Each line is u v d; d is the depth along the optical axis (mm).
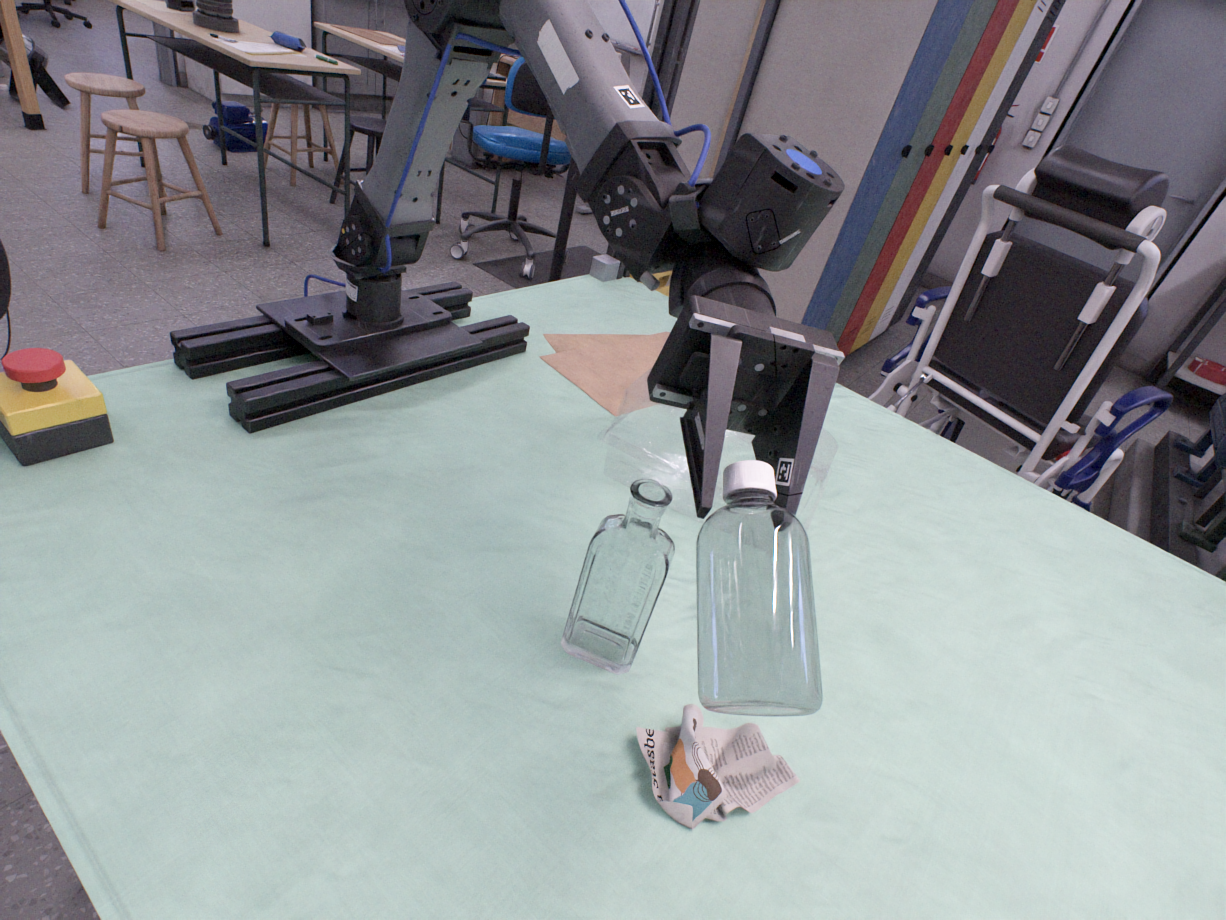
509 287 3273
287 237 3163
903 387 2121
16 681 422
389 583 551
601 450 779
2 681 420
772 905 414
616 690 516
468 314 980
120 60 5180
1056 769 550
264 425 669
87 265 2536
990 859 472
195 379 716
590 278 1228
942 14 1948
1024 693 612
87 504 548
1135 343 4410
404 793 419
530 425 789
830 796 484
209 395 699
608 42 493
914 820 483
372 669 484
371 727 449
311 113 5173
